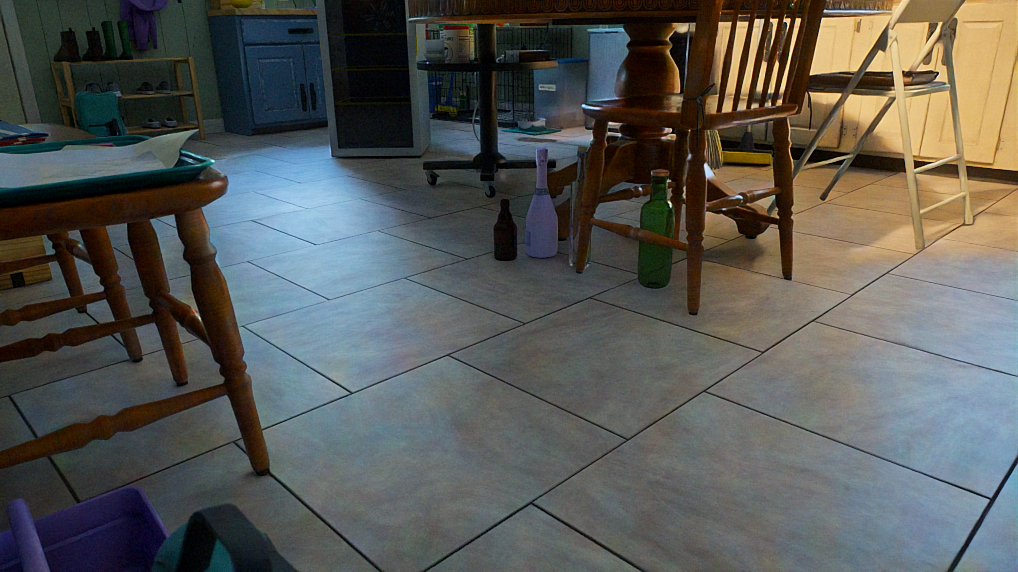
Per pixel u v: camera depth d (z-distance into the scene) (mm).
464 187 3039
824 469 1075
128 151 1109
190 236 945
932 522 957
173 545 450
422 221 2509
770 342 1508
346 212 2652
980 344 1482
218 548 446
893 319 1614
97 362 1468
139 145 1133
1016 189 2846
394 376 1390
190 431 1207
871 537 931
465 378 1374
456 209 2669
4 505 1023
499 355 1468
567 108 4768
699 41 1474
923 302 1709
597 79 4521
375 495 1032
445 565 895
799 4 1685
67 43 3917
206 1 4635
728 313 1663
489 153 3012
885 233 2275
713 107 1701
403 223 2487
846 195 2786
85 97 3917
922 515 971
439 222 2492
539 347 1502
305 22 4686
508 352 1481
